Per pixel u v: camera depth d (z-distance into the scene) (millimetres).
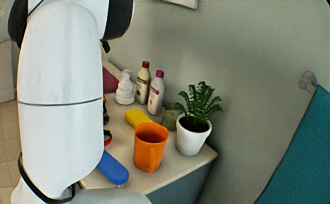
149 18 1053
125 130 890
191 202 992
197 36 842
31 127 205
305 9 473
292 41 550
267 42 620
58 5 202
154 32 1046
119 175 624
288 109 609
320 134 437
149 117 994
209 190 962
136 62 1224
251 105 717
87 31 220
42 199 215
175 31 932
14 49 2133
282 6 541
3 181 1289
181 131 770
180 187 823
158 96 962
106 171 628
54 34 195
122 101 1030
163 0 946
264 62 645
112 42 1408
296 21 518
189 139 771
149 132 755
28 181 216
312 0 422
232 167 832
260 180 733
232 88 766
